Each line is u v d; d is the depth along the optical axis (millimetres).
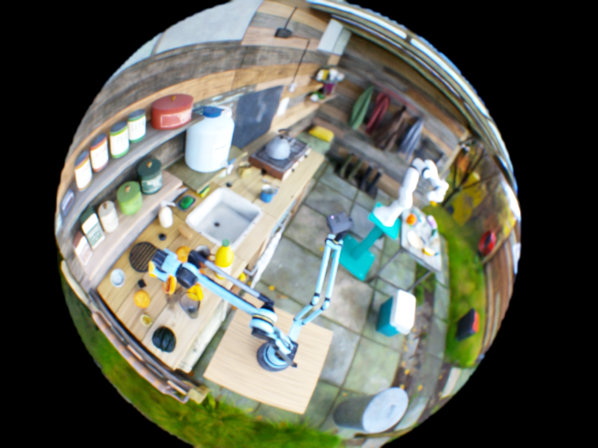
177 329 867
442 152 2651
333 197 3196
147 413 775
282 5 706
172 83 692
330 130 3468
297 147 1879
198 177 1054
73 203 384
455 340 2129
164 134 675
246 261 1198
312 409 1455
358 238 2852
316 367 967
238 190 1490
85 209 569
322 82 2104
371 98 2811
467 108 1261
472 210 3521
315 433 1270
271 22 856
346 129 3341
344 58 2517
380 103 2694
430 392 1642
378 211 2113
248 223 1508
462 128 2259
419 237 2116
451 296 2744
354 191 3459
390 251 2899
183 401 638
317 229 2732
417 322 2309
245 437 1100
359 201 3340
